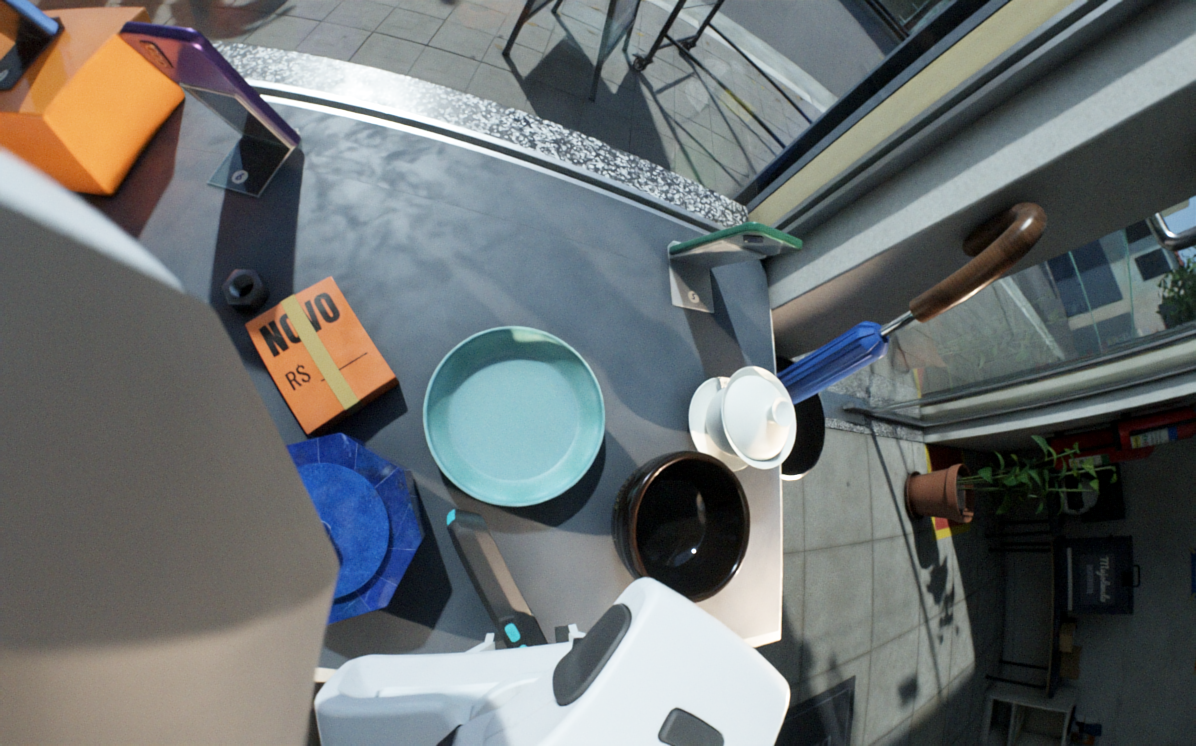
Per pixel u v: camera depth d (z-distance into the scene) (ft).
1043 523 5.888
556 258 1.192
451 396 0.926
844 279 1.325
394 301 0.935
